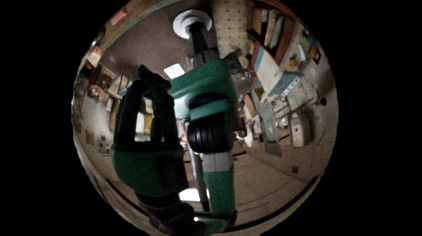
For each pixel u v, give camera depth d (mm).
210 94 263
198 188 339
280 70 597
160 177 56
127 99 58
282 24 240
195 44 604
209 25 770
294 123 750
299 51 277
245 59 1485
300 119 627
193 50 588
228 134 229
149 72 87
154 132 117
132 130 55
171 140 97
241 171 2290
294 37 180
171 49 1096
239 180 1714
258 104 2440
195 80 227
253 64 1250
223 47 1209
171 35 854
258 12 355
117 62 815
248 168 2342
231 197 180
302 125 588
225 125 224
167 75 1638
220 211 159
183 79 246
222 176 214
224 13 588
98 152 764
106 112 1464
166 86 114
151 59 1147
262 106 2196
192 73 236
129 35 523
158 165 60
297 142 656
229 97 301
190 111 326
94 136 803
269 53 663
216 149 231
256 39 758
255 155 3169
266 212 294
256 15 438
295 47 266
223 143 215
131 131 54
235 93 291
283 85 849
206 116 280
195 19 606
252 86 2547
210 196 199
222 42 1108
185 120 449
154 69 1382
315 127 418
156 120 126
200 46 568
